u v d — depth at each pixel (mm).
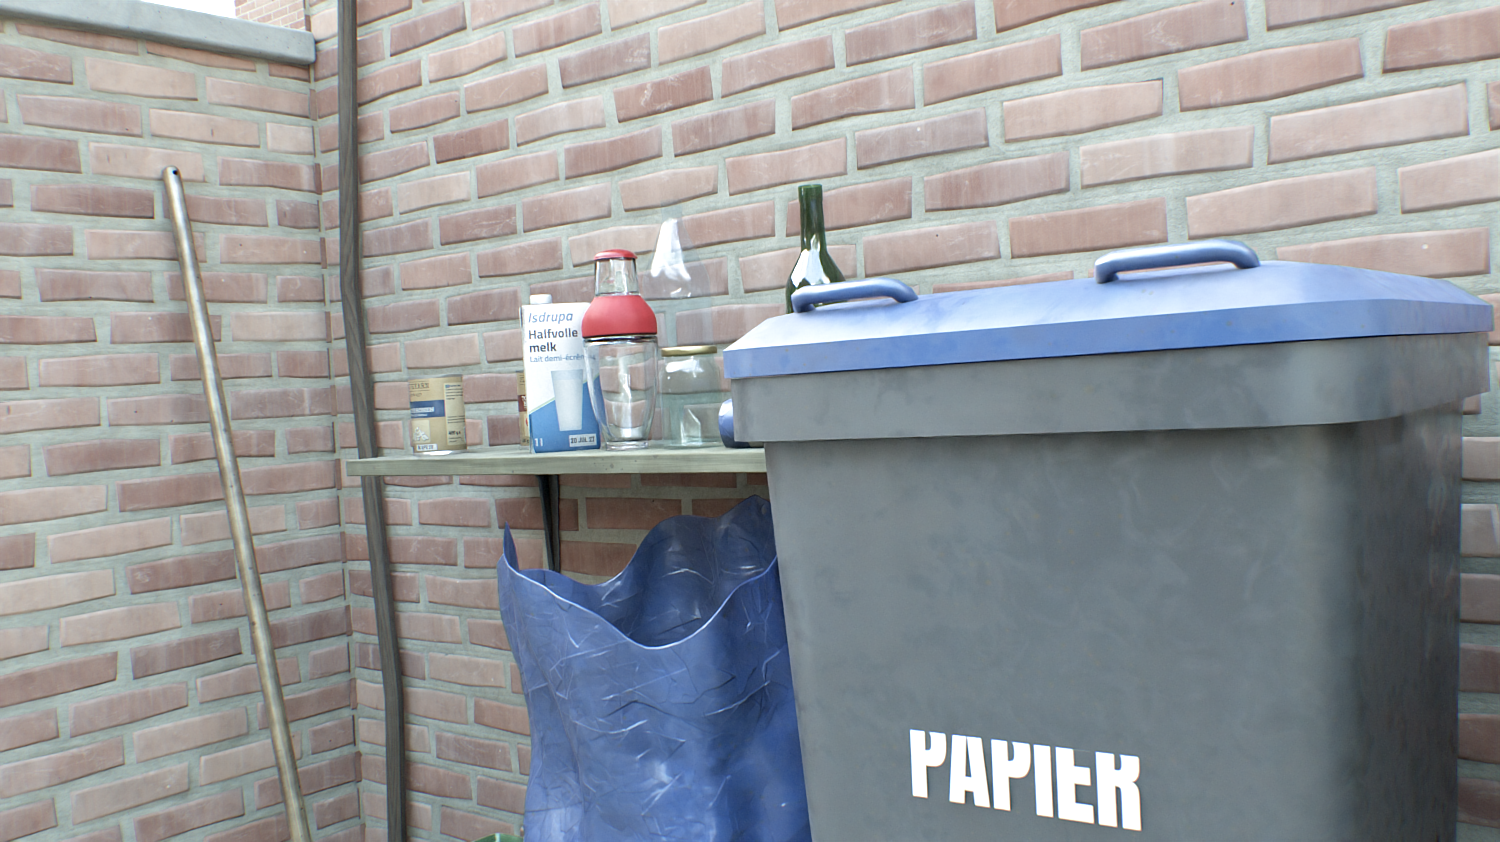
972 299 919
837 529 991
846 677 997
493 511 2126
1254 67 1353
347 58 2240
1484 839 1264
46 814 1968
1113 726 875
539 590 1357
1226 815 835
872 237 1650
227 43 2207
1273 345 780
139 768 2081
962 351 895
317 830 2321
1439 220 1259
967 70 1556
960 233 1572
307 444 2325
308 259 2340
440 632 2222
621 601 1623
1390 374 799
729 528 1604
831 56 1673
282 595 2278
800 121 1707
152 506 2108
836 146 1676
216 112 2218
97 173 2062
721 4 1781
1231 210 1376
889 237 1633
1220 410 799
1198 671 838
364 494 2266
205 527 2176
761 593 1357
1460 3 1239
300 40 2313
